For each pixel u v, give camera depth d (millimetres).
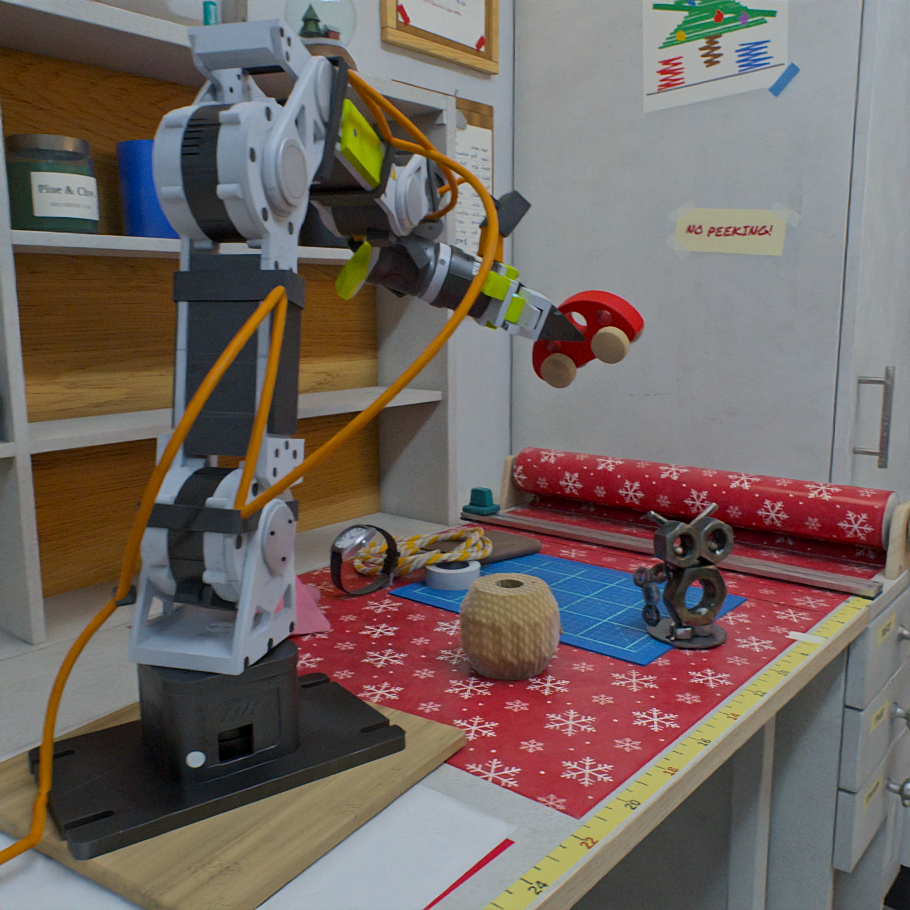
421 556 974
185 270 566
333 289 1194
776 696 706
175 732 524
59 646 802
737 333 1267
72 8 760
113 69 928
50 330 908
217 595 544
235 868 466
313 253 1007
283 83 990
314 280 1167
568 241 1424
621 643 798
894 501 1021
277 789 536
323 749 570
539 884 472
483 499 1241
